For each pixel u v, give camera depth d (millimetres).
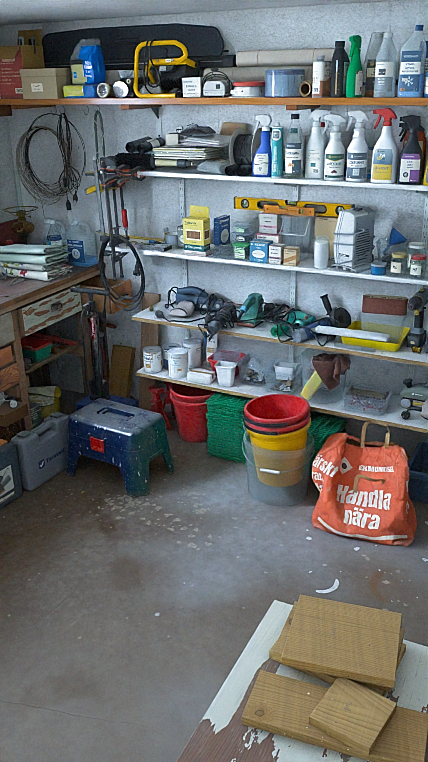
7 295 3446
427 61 2728
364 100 2761
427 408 3137
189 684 2329
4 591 2767
